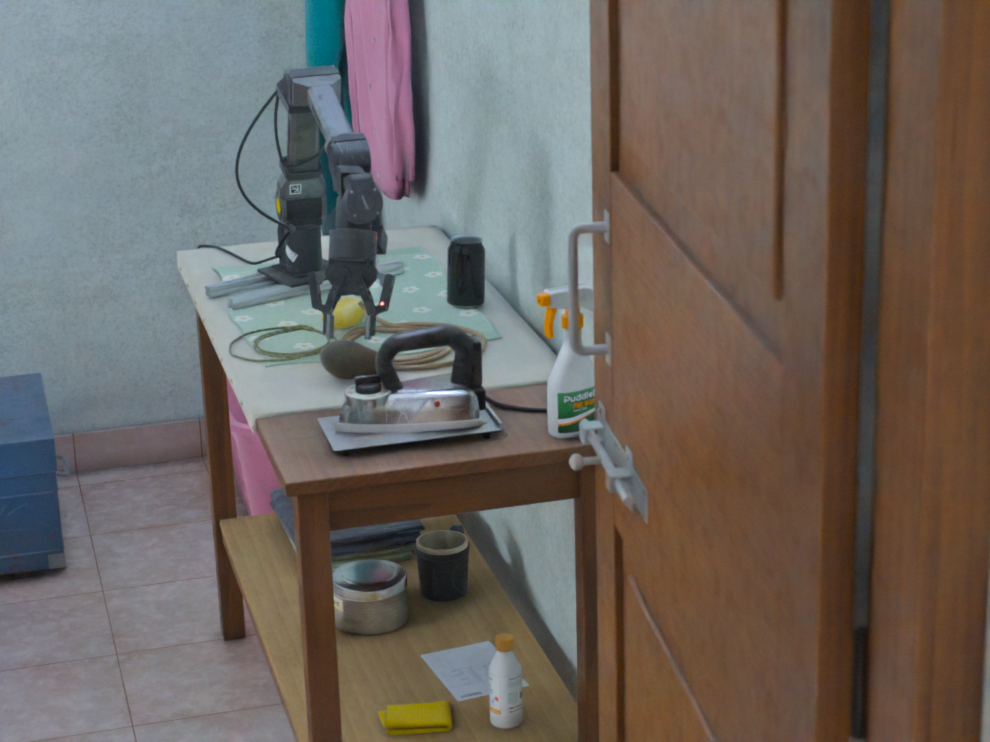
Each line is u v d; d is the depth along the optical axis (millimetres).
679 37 2071
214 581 4537
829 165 1616
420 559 3792
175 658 4204
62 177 4922
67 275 4997
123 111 4912
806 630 1776
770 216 1800
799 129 1683
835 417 1685
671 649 2362
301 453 3082
